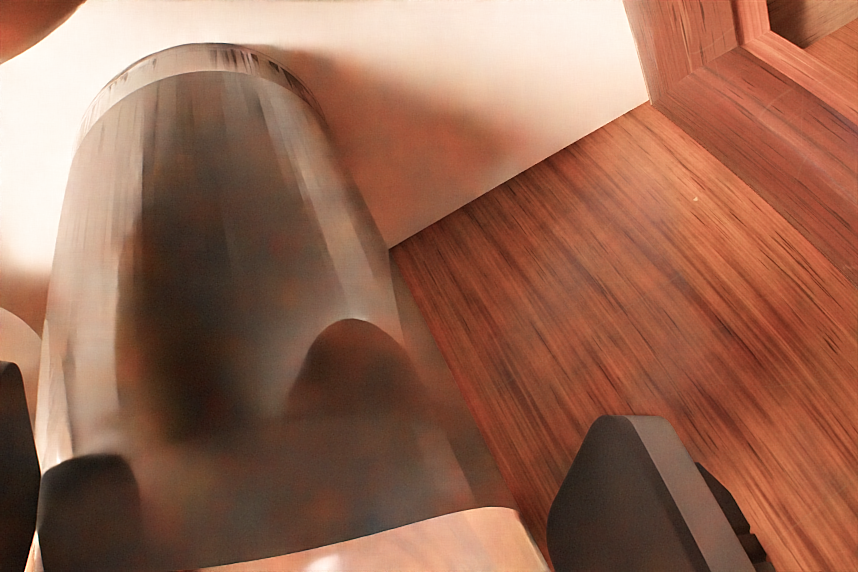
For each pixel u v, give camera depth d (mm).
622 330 145
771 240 141
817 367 119
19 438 58
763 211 147
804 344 123
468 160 178
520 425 141
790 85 108
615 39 167
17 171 137
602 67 172
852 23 172
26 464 60
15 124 130
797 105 105
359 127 162
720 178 158
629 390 135
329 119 158
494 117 172
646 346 140
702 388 128
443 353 161
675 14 114
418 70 157
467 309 166
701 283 143
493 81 165
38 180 140
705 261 146
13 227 145
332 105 156
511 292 164
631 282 151
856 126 96
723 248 146
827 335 121
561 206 175
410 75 157
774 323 129
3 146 132
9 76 122
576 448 132
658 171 168
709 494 59
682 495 59
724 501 65
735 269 141
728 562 52
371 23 145
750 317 132
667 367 134
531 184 184
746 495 110
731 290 138
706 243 149
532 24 158
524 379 147
